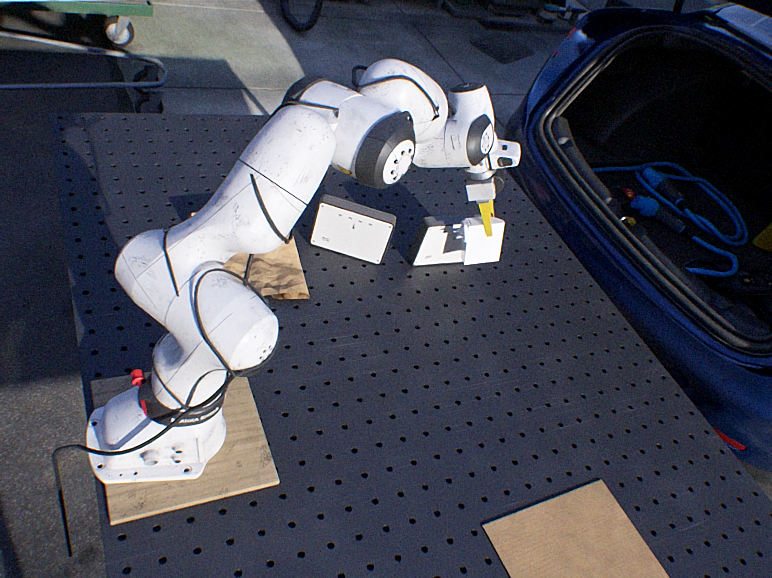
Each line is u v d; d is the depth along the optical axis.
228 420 1.153
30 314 2.082
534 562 1.123
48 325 2.070
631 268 2.066
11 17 3.286
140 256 0.861
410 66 0.971
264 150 0.832
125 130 1.689
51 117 1.637
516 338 1.512
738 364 1.828
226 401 1.179
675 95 2.672
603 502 1.248
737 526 1.295
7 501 1.669
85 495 1.730
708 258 2.418
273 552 1.022
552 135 2.421
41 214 2.397
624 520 1.232
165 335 0.966
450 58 4.340
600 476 1.294
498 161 1.348
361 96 0.931
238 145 1.761
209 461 1.089
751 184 2.786
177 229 0.862
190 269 0.851
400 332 1.428
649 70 2.645
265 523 1.051
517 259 1.728
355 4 4.568
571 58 2.447
